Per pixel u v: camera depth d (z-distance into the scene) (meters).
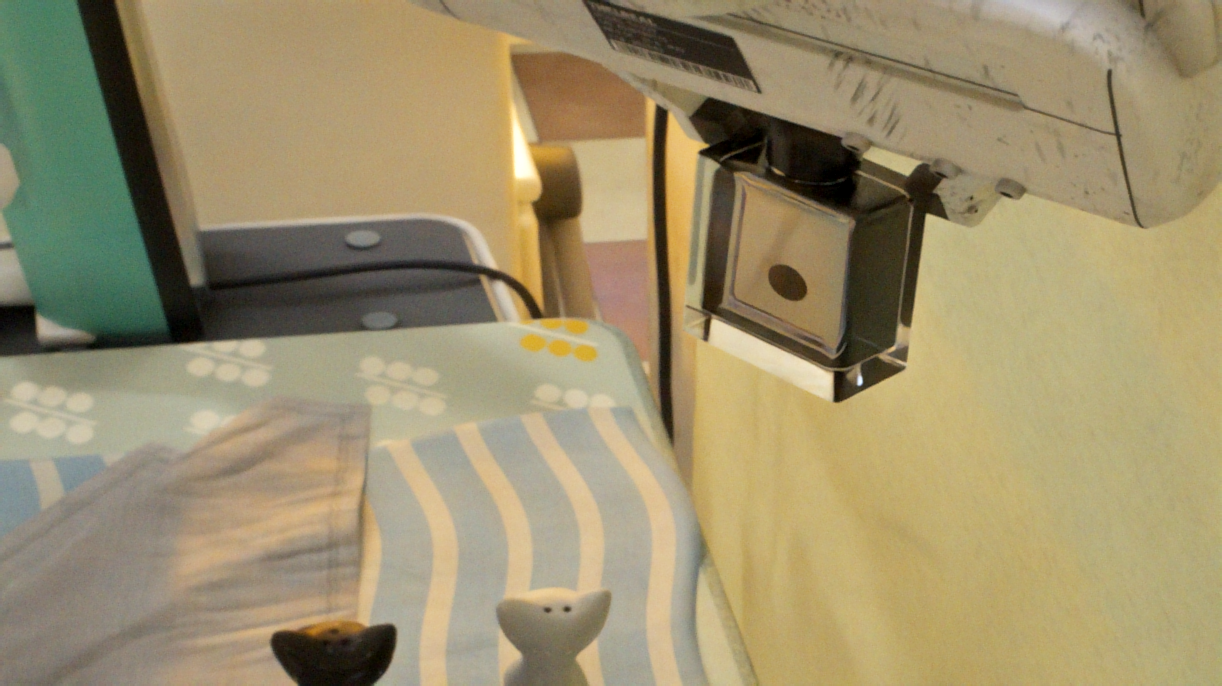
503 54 1.146
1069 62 0.333
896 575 0.836
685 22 0.388
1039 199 0.585
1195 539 0.516
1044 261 0.590
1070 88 0.341
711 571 0.829
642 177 2.627
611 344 0.949
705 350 1.200
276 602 0.788
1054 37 0.328
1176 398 0.512
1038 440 0.625
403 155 1.203
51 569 0.776
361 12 1.092
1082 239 0.556
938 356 0.716
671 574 0.821
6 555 0.798
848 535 0.911
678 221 1.651
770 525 1.095
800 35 0.375
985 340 0.659
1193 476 0.510
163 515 0.816
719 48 0.392
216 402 0.889
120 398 0.886
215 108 1.136
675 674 0.774
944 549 0.755
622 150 2.679
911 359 0.752
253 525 0.819
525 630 0.658
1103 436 0.568
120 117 0.846
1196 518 0.513
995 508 0.682
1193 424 0.504
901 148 0.400
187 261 0.903
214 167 1.180
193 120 1.141
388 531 0.829
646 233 2.518
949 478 0.731
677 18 0.388
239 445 0.853
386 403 0.899
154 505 0.817
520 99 2.769
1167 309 0.507
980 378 0.672
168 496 0.823
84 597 0.770
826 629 0.997
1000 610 0.698
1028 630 0.670
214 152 1.168
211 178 1.188
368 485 0.851
